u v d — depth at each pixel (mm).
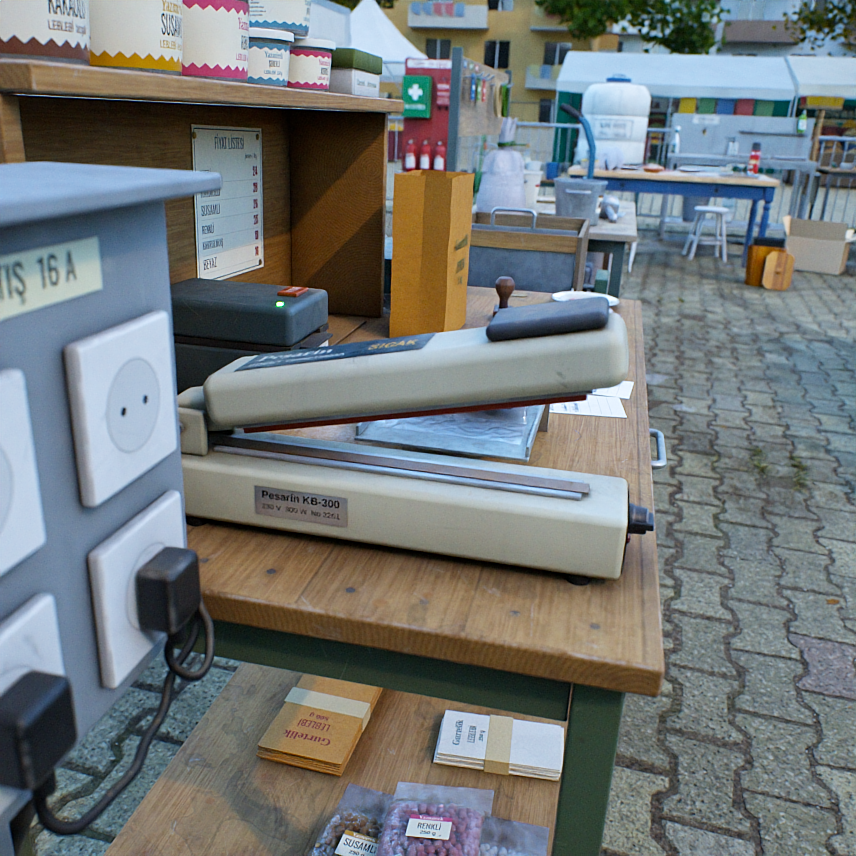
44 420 382
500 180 2673
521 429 738
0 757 348
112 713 1622
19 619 370
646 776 1526
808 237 7100
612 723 567
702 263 7357
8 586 371
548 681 573
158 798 1084
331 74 1109
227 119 1108
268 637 616
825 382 4004
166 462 497
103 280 414
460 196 1218
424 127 9215
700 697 1745
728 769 1553
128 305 438
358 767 1150
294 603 574
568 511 596
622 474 810
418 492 616
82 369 390
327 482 629
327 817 1066
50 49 556
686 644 1922
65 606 415
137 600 464
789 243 7197
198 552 633
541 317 564
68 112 794
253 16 967
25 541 364
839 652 1919
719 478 2851
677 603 2086
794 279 6772
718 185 6445
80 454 404
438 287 1215
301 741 1157
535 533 601
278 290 985
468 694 592
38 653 383
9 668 364
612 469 820
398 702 1281
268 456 661
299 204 1350
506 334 568
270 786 1111
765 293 6131
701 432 3276
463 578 614
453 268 1230
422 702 1283
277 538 659
